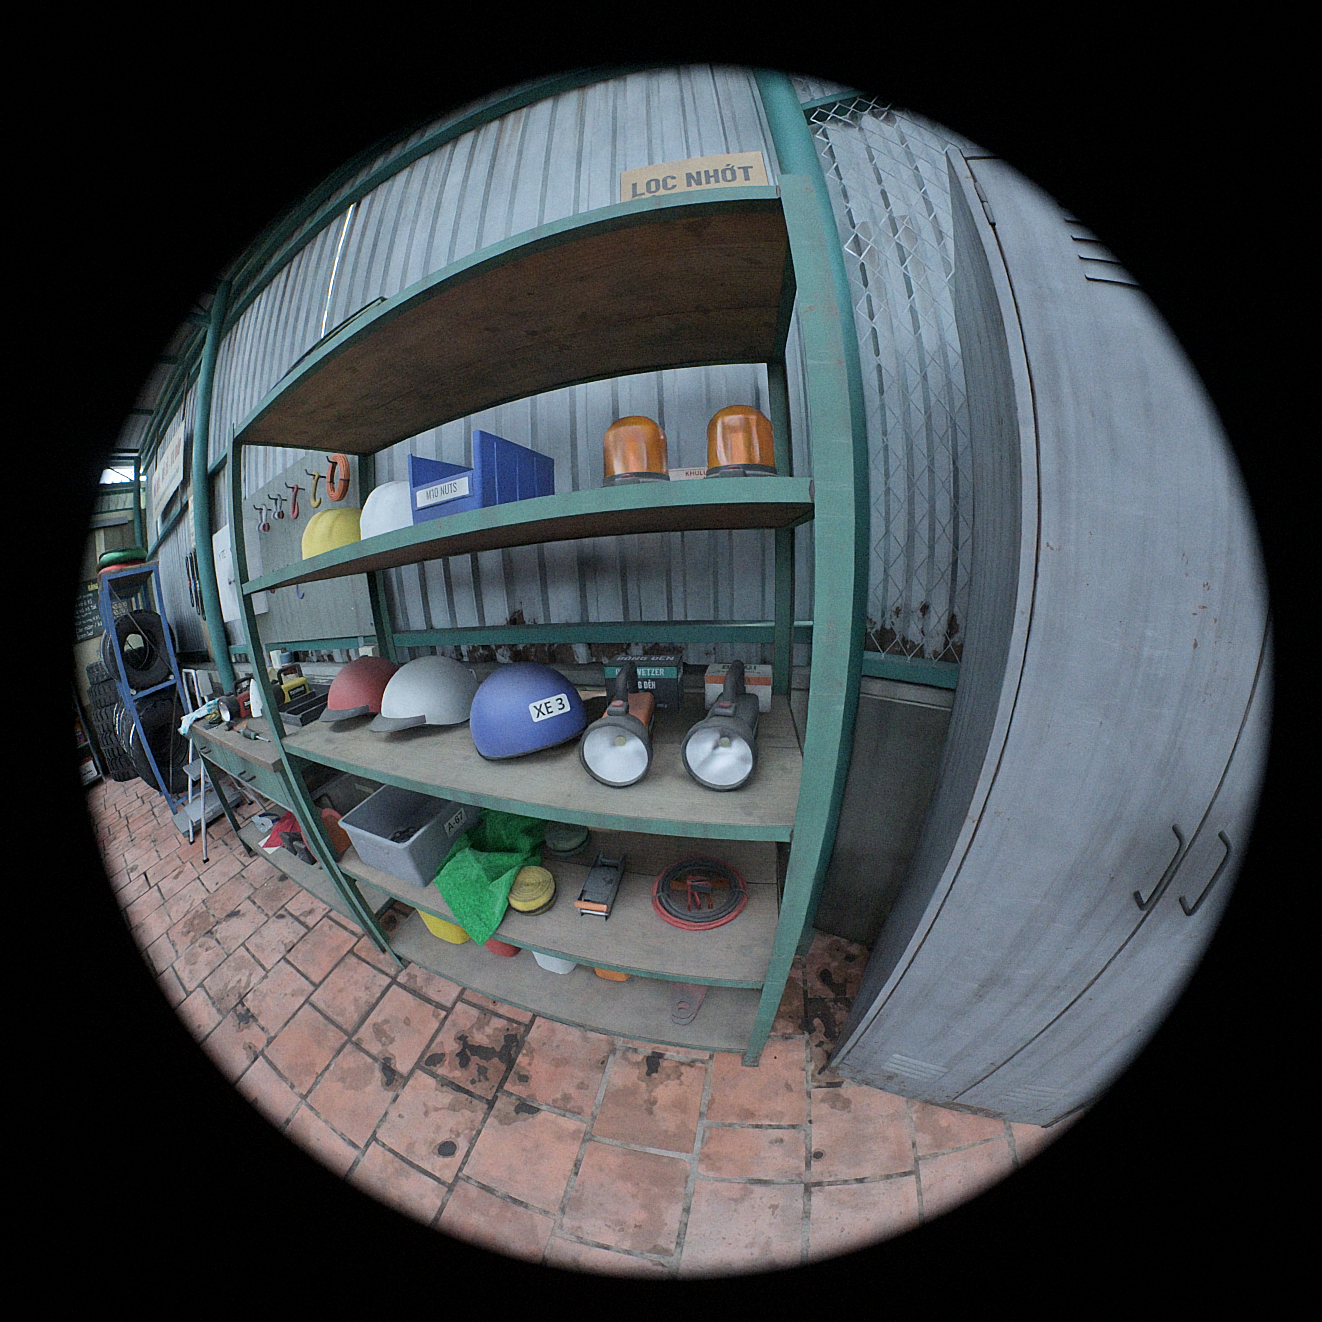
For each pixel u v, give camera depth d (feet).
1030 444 0.809
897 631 2.825
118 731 3.718
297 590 3.560
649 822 1.589
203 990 1.543
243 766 2.686
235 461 1.565
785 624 2.755
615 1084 2.205
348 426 2.139
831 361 0.941
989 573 1.467
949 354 1.944
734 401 2.700
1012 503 1.000
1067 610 0.879
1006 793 1.130
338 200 1.861
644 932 2.297
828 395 0.981
